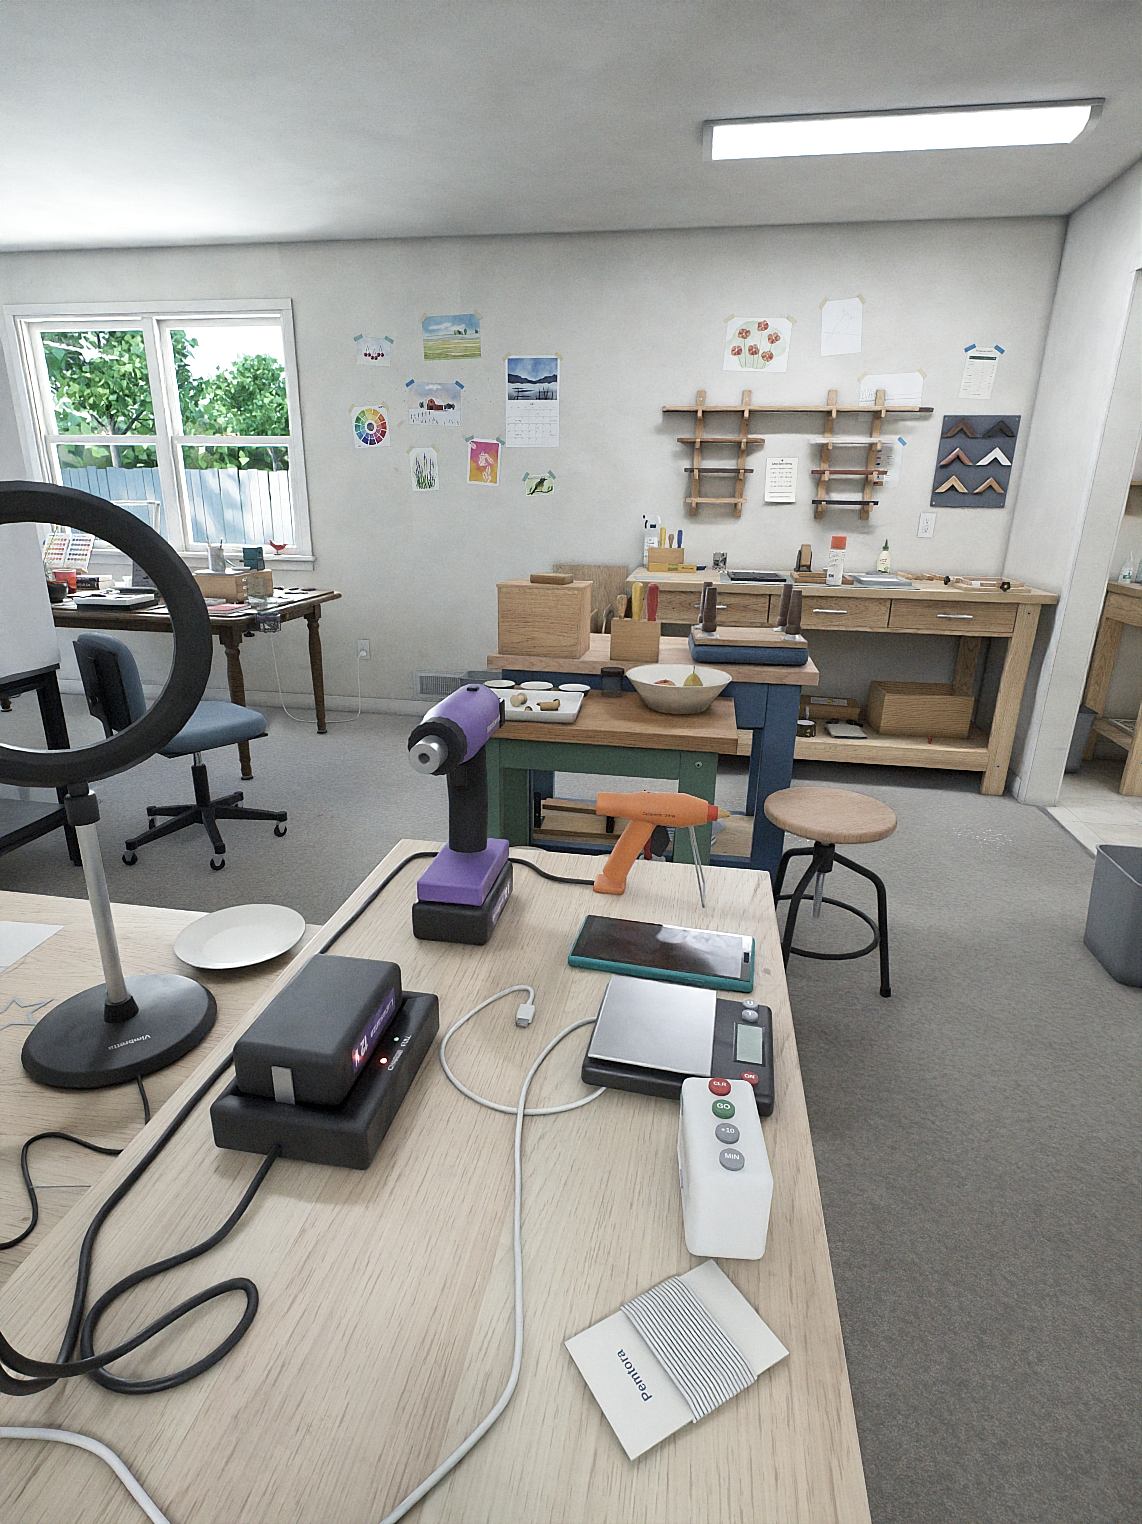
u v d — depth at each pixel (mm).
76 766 712
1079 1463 1113
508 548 4346
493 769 2002
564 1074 561
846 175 3088
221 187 3321
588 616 2348
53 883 2679
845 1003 2115
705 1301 400
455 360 4092
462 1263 422
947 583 3510
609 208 3490
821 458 3928
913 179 3116
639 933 721
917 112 2551
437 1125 514
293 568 4580
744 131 2654
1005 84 2392
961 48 2205
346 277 4058
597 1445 343
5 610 2399
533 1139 504
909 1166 1602
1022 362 3677
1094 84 2383
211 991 881
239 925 1004
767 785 2281
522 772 2330
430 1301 402
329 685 4784
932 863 2934
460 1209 454
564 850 2456
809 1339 387
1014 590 3322
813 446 3934
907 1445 1130
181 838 3037
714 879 849
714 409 3839
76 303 4319
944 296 3649
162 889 2651
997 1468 1105
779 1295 408
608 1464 336
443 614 4525
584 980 669
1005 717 3503
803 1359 378
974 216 3513
